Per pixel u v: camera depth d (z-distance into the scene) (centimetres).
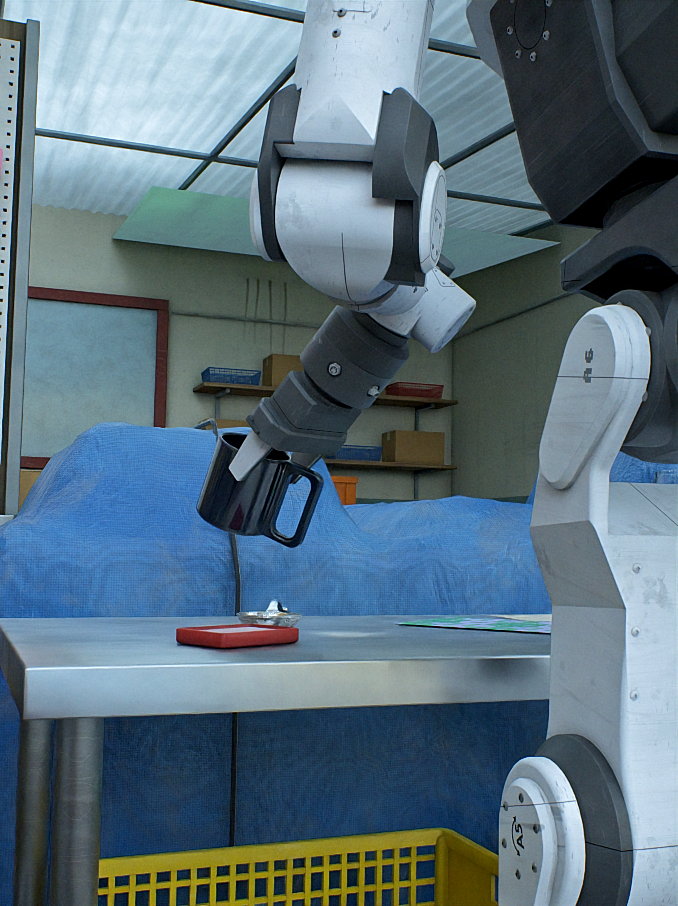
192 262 667.2
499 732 158.5
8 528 137.8
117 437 152.5
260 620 105.6
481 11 81.9
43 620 121.1
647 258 79.2
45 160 533.6
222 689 82.1
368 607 152.1
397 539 160.1
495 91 407.6
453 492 716.9
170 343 658.3
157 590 141.3
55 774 81.5
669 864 71.5
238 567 144.3
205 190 581.3
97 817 81.6
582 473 73.8
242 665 82.8
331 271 74.0
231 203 546.5
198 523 147.7
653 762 73.0
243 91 420.1
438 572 156.6
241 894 141.6
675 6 62.4
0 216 234.9
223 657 85.7
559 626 81.9
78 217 643.4
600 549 72.9
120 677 79.4
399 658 87.8
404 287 81.3
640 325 69.2
